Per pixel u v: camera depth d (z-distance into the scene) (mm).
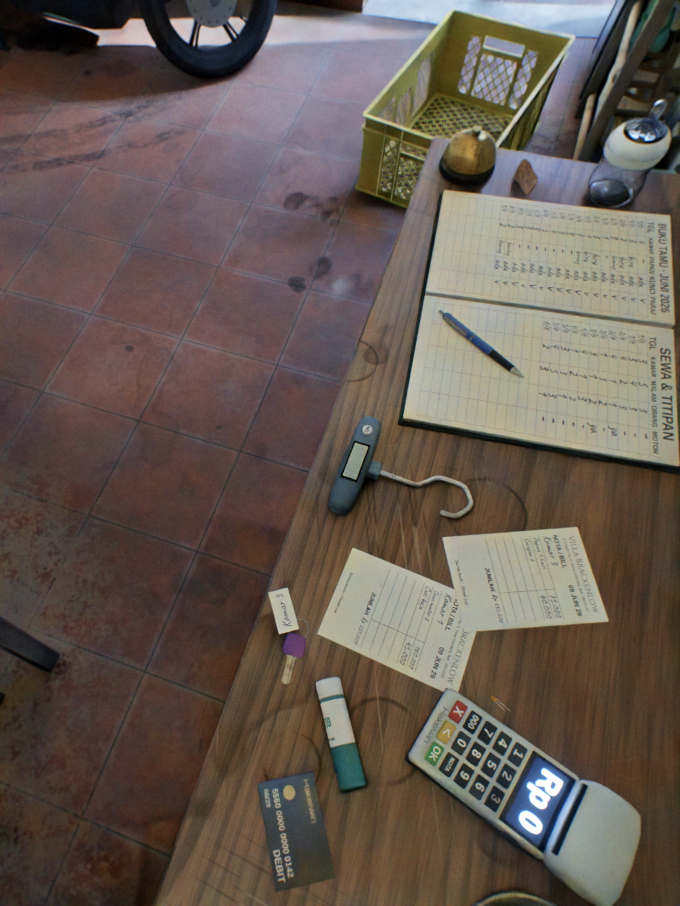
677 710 598
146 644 1405
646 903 535
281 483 1580
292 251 1955
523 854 549
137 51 2484
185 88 2364
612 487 707
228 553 1498
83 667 1388
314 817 567
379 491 717
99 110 2322
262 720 608
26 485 1607
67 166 2184
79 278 1937
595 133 1698
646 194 918
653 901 535
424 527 694
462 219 894
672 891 538
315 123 2237
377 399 776
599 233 869
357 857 553
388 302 847
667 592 650
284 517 1536
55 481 1610
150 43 2505
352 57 2408
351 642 637
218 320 1839
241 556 1493
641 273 831
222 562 1488
